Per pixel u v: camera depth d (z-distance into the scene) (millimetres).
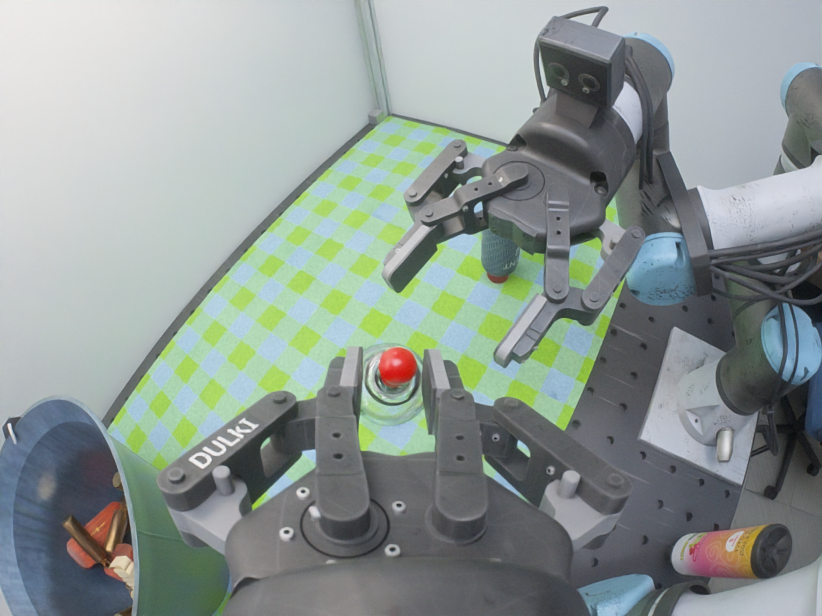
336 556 72
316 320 603
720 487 397
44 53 244
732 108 444
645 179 270
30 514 277
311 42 623
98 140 380
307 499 87
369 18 672
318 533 78
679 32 410
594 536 93
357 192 750
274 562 68
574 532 87
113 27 311
